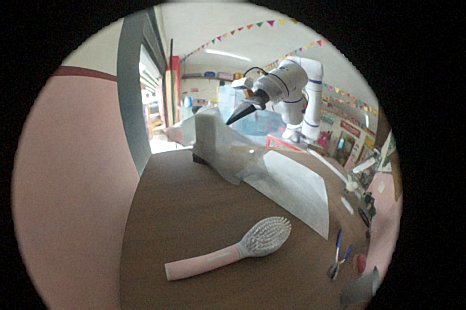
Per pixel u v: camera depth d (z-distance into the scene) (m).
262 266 0.142
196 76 2.128
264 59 1.106
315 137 0.591
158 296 0.107
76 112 0.079
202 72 2.222
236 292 0.116
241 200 0.247
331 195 0.264
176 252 0.162
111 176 0.271
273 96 0.191
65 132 0.069
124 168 0.360
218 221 0.208
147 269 0.136
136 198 0.246
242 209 0.228
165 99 2.172
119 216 0.294
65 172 0.091
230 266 0.147
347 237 0.131
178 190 0.268
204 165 0.355
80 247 0.107
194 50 1.062
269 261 0.146
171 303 0.102
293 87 0.152
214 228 0.197
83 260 0.102
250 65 1.688
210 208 0.230
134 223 0.196
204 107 1.537
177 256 0.158
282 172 0.345
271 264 0.142
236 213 0.221
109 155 0.256
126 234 0.176
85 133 0.133
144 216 0.210
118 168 0.315
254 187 0.278
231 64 1.873
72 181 0.113
